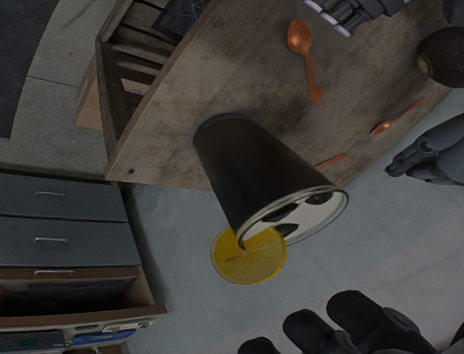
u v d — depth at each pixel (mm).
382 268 411
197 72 206
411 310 358
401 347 60
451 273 331
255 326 576
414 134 410
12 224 732
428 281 353
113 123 298
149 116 223
